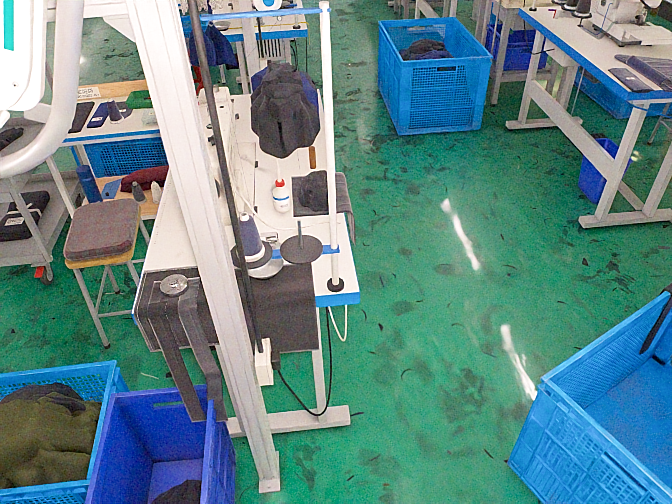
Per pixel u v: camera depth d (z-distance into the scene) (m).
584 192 2.812
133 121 2.232
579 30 2.650
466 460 1.691
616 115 3.475
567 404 1.286
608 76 2.193
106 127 2.198
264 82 1.727
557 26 2.701
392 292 2.290
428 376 1.947
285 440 1.765
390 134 3.377
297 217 1.474
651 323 1.632
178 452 1.660
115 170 2.937
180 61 0.749
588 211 2.700
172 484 1.634
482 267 2.396
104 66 4.488
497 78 3.508
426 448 1.727
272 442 1.593
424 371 1.965
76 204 2.767
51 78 2.448
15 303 2.294
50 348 2.093
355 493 1.619
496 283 2.314
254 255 1.134
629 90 2.077
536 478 1.556
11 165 0.578
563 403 1.318
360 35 4.878
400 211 2.740
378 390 1.908
